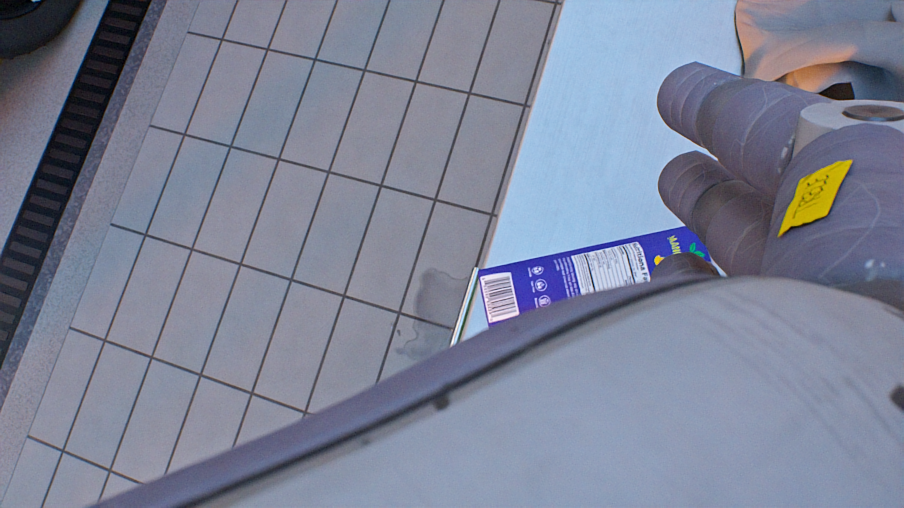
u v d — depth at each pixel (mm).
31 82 1611
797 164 71
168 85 1539
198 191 1465
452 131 1393
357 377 1315
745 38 450
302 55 1495
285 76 1491
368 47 1471
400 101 1429
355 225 1385
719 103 101
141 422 1371
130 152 1517
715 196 117
